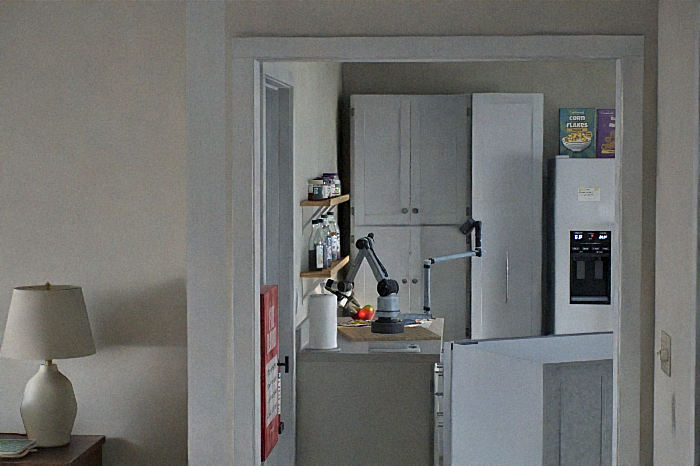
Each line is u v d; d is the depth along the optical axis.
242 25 4.428
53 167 4.799
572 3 4.351
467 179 8.453
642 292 4.379
